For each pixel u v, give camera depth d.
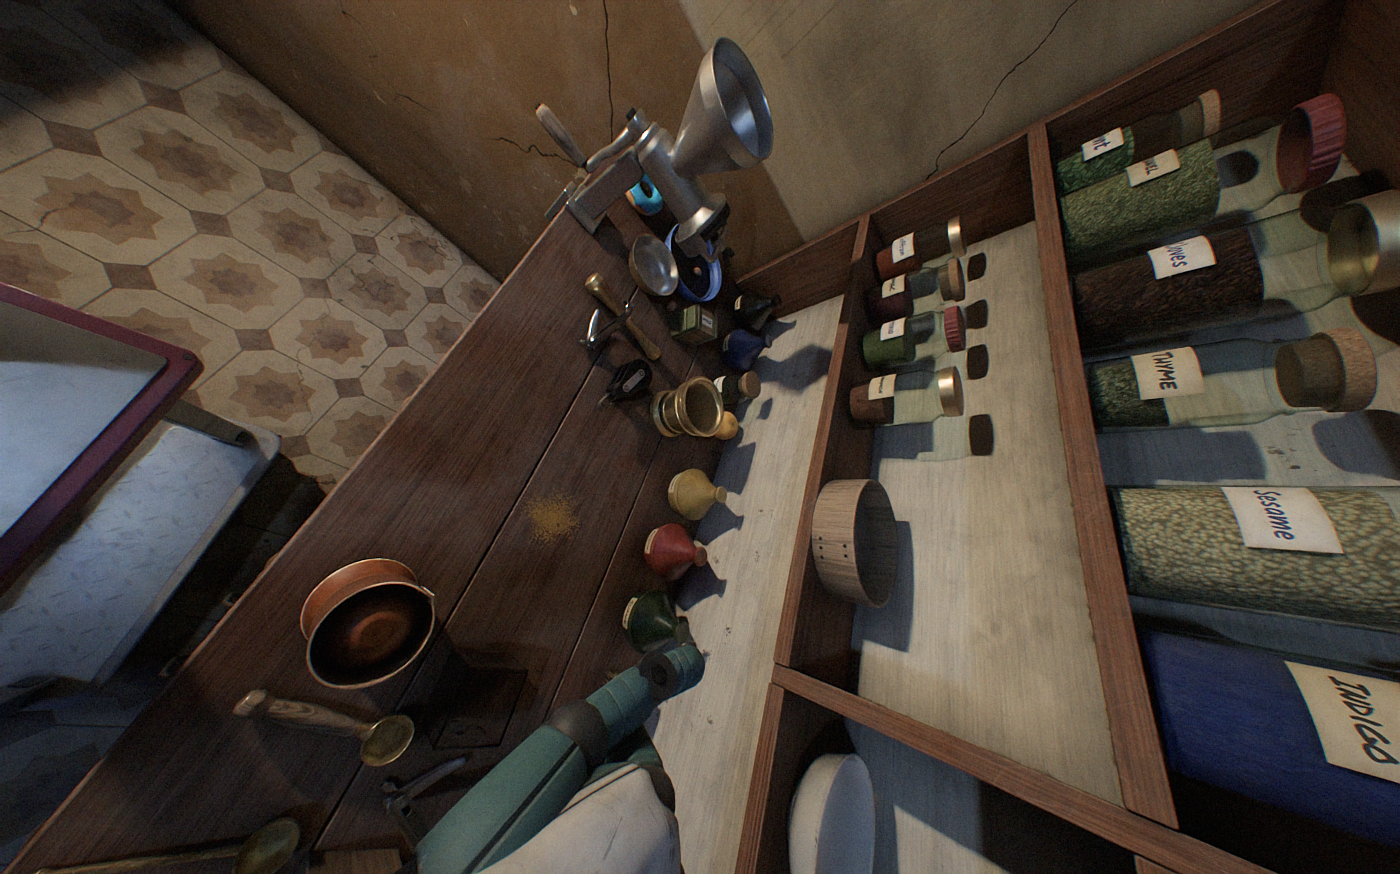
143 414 0.341
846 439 0.582
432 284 1.256
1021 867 0.350
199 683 0.362
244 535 0.935
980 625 0.448
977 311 0.673
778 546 0.678
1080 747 0.362
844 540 0.442
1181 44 0.515
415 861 0.089
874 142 0.695
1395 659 0.298
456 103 0.896
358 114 1.013
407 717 0.440
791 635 0.421
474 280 1.348
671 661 0.154
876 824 0.420
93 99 0.862
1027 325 0.603
